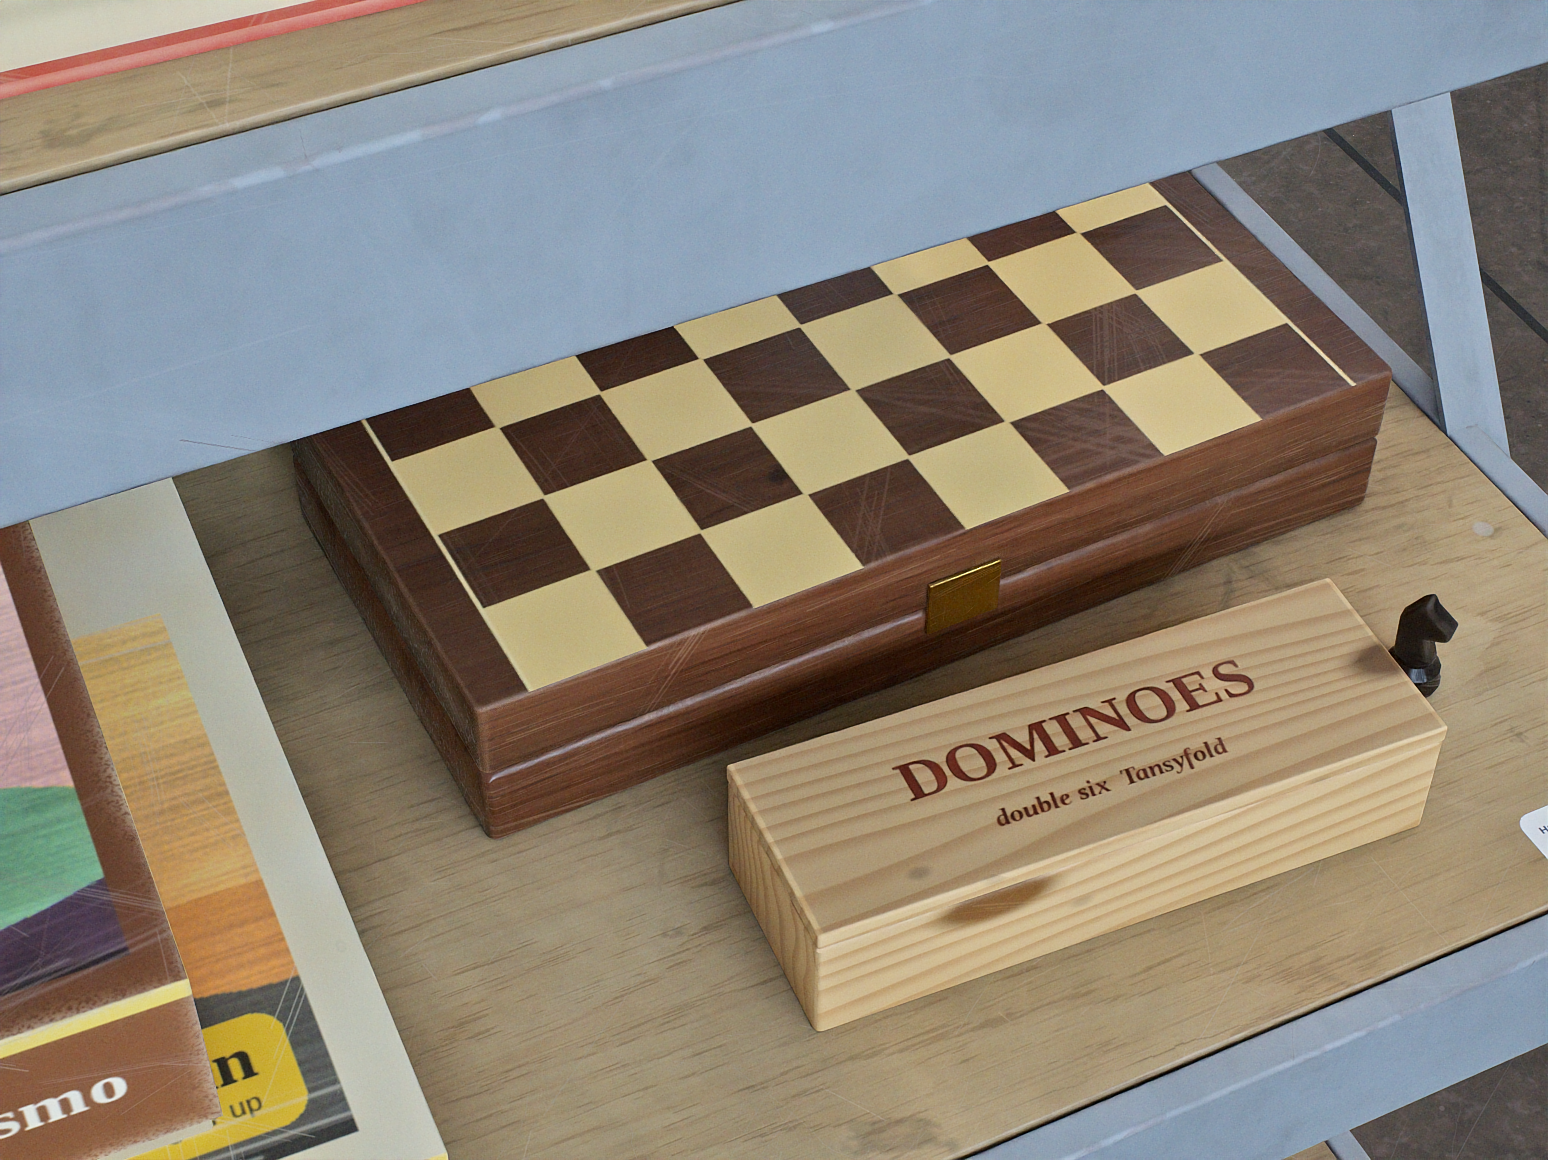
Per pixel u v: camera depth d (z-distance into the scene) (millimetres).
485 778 725
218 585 813
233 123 377
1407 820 742
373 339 397
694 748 757
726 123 400
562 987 707
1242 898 729
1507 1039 741
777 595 733
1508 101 1835
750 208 413
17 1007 569
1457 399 863
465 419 784
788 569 740
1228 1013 702
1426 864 738
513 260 399
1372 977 710
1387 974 712
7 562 664
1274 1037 697
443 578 738
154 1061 588
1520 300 1683
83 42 384
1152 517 790
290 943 656
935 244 436
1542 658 793
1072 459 773
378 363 400
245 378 391
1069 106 429
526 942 718
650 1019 700
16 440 380
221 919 661
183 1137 615
